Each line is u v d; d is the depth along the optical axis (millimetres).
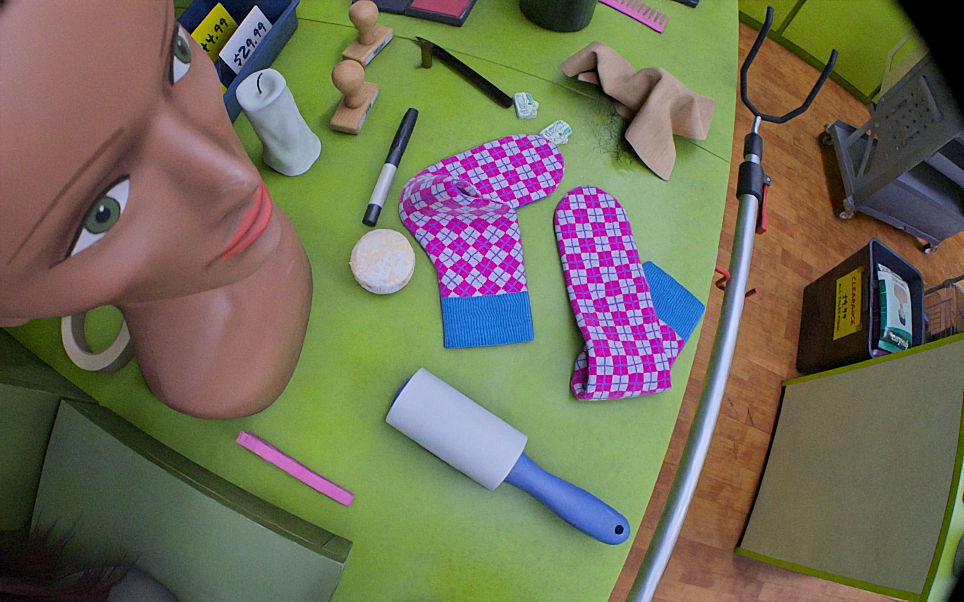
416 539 404
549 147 469
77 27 74
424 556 401
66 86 79
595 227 454
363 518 406
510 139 471
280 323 365
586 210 457
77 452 336
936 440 621
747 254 483
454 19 499
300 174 468
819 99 1616
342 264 450
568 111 488
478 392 429
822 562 846
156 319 281
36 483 335
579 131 483
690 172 478
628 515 410
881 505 729
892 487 715
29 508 326
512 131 481
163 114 122
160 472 337
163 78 125
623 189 471
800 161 1532
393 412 380
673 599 1226
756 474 1301
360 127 471
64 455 335
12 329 431
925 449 648
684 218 467
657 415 428
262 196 188
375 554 400
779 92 1603
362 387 428
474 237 449
